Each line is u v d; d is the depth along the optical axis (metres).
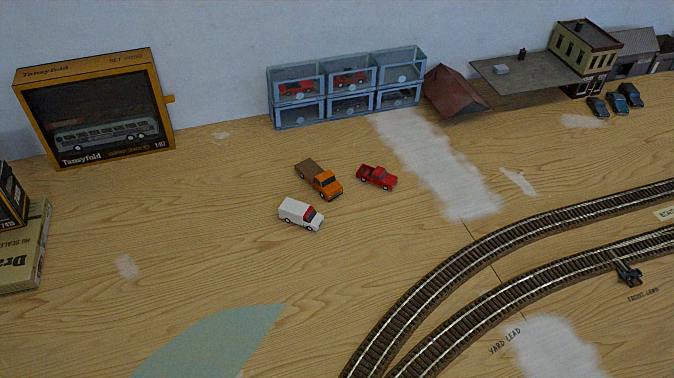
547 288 0.545
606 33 0.789
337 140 0.733
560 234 0.611
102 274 0.554
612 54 0.776
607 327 0.518
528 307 0.535
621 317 0.527
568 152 0.725
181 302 0.531
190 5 0.616
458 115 0.740
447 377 0.477
